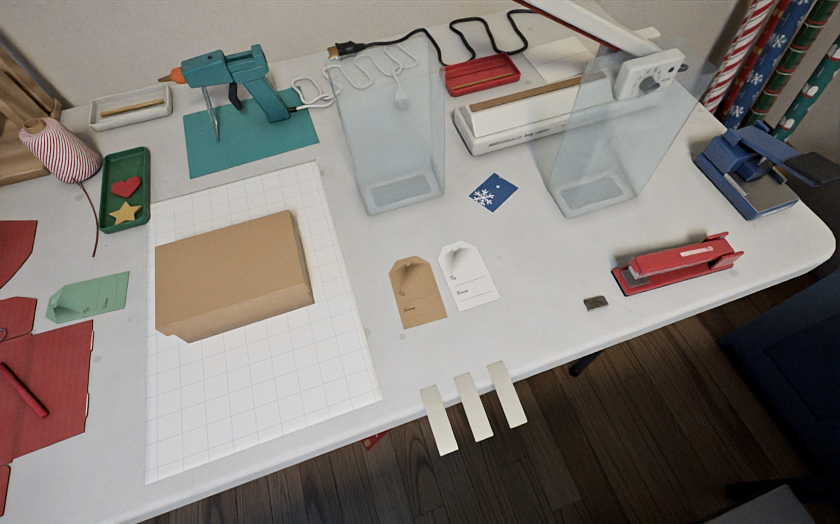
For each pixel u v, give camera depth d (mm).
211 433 438
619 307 500
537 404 1153
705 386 1168
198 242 490
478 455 1091
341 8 789
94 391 463
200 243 489
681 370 1192
